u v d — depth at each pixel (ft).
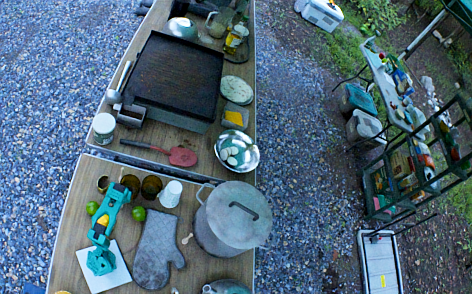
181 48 4.444
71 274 2.522
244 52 5.784
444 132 6.325
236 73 5.305
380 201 8.061
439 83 22.779
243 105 4.928
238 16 6.543
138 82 3.727
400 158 7.615
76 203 2.955
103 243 2.144
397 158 7.703
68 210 2.866
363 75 13.667
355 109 10.132
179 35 4.612
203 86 4.193
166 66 4.096
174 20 4.645
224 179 4.014
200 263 3.258
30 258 4.079
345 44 14.425
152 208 3.363
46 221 4.619
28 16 6.760
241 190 3.178
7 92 5.372
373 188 8.603
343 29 16.236
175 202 3.405
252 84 5.328
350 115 10.524
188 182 3.756
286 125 8.890
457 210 11.693
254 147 4.275
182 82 4.060
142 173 3.536
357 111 9.607
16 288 3.629
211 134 4.320
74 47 7.001
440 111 6.209
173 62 4.200
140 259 2.899
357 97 10.206
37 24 6.773
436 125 6.258
